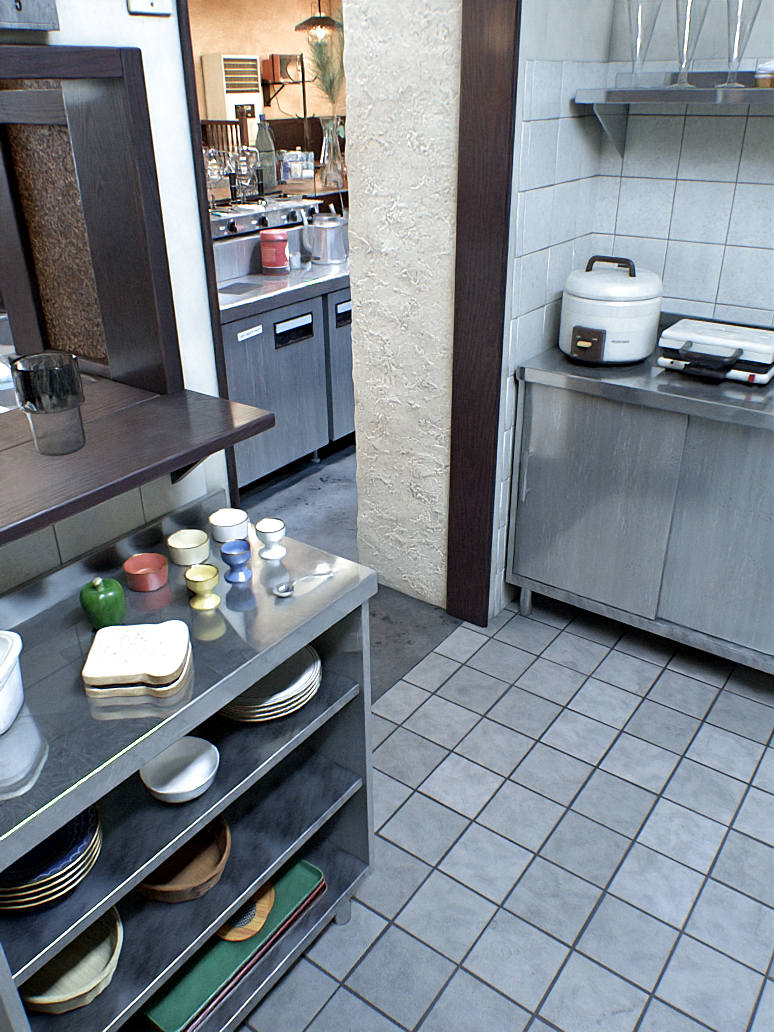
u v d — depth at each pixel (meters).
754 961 1.553
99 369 1.479
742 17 1.975
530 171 2.002
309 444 3.402
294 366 3.200
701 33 2.038
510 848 1.787
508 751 2.046
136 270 1.203
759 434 1.921
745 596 2.095
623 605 2.298
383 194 2.163
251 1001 1.351
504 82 1.838
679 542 2.146
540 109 1.962
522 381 2.212
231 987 1.335
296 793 1.443
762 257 2.144
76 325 1.496
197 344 1.308
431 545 2.531
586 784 1.949
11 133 1.395
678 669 2.321
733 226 2.156
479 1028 1.450
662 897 1.676
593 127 2.211
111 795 1.167
